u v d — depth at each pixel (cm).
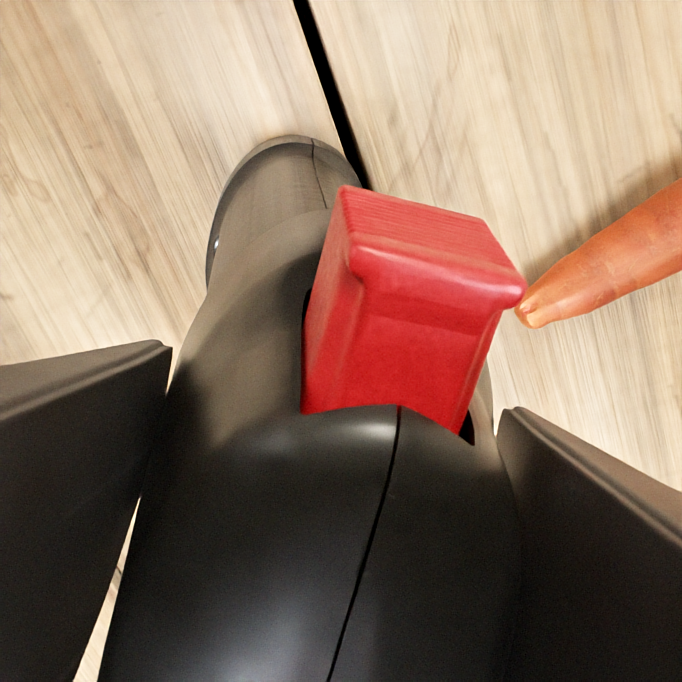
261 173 15.4
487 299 5.4
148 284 18.6
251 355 6.6
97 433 6.3
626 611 5.1
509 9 16.9
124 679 6.2
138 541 6.3
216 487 5.8
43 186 17.4
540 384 20.7
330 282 5.8
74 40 16.3
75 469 5.9
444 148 17.9
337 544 5.7
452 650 6.2
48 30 16.2
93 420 6.1
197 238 18.2
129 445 7.3
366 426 5.6
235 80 16.9
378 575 5.8
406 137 17.7
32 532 5.3
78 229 17.9
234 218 14.0
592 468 6.2
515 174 18.3
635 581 5.0
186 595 5.9
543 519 6.7
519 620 6.9
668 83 17.8
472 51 17.1
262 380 6.1
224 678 6.0
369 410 5.6
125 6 16.1
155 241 18.2
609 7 17.0
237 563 5.8
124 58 16.5
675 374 21.0
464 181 18.3
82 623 6.9
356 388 5.6
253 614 5.8
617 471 6.1
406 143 17.8
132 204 17.8
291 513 5.6
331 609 5.8
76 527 6.2
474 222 6.4
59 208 17.6
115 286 18.5
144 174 17.5
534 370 20.5
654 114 18.1
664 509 5.2
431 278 5.3
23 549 5.2
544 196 18.6
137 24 16.3
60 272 18.2
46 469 5.4
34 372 5.7
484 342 5.8
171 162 17.5
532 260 19.2
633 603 5.0
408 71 17.2
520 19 17.0
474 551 6.0
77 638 6.8
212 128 17.3
